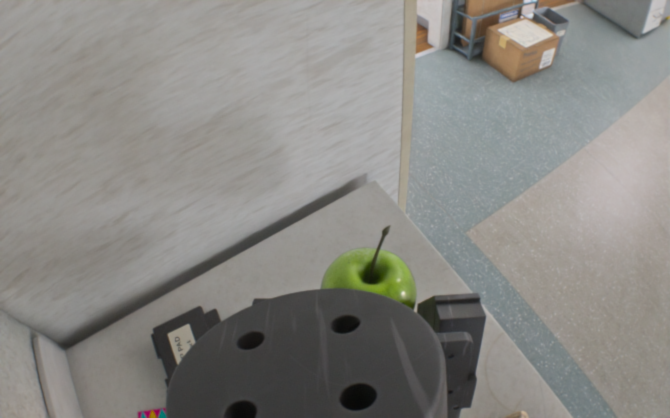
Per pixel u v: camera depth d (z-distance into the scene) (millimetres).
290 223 531
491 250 1424
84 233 341
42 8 181
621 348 1121
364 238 477
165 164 348
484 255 1415
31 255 312
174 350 390
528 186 1577
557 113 1825
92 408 365
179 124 326
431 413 59
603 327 1183
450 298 198
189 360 81
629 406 985
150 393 380
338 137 459
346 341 80
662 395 965
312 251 473
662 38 2351
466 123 1820
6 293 315
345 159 496
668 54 2199
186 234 432
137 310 443
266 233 517
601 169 1593
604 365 1101
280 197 480
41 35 194
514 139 1738
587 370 1105
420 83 2021
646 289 1231
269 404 66
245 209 460
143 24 242
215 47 293
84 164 292
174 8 248
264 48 319
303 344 82
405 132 527
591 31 2330
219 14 273
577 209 1485
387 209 498
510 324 1250
